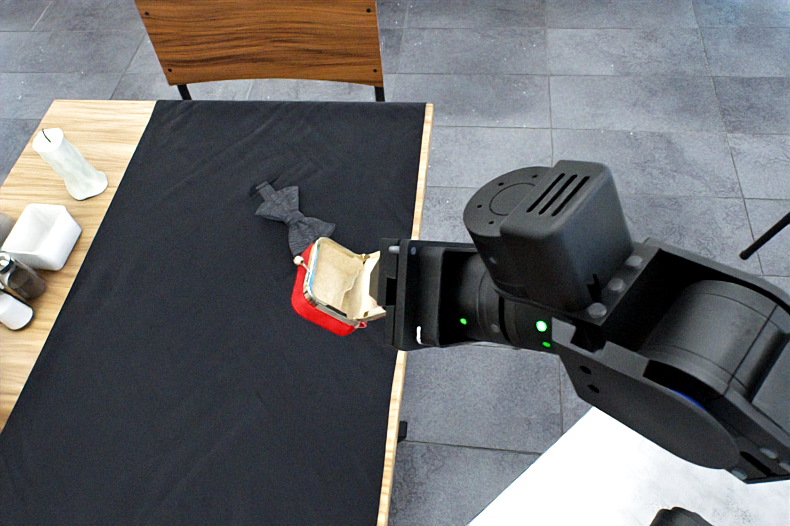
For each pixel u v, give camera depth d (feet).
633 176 5.727
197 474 2.142
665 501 2.186
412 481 4.385
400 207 2.718
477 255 1.206
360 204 2.749
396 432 2.176
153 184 2.952
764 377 0.768
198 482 2.126
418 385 4.789
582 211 0.833
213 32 3.664
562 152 5.981
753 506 2.148
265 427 2.213
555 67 6.679
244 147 3.030
